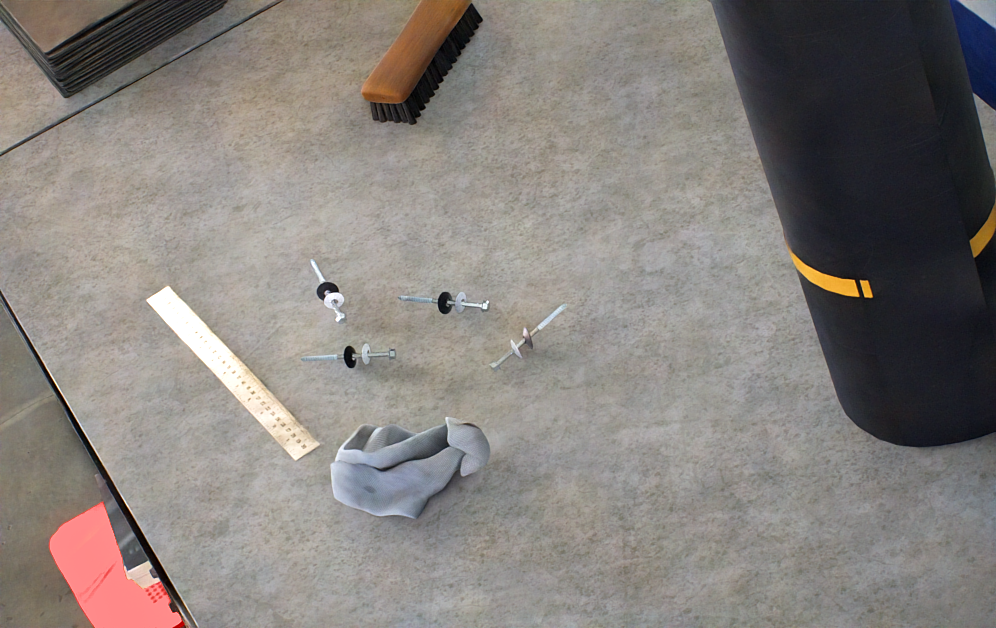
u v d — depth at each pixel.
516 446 2.511
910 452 2.369
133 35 3.096
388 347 2.654
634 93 2.816
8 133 3.084
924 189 2.171
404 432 2.524
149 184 2.944
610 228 2.682
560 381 2.554
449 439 2.496
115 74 3.105
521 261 2.686
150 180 2.948
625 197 2.708
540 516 2.441
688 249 2.629
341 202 2.829
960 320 2.260
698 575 2.341
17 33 3.180
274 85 3.004
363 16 3.046
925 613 2.243
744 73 2.150
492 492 2.479
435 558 2.442
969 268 2.230
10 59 3.186
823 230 2.218
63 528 3.824
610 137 2.778
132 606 3.681
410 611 2.407
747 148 2.707
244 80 3.026
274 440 2.609
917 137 2.140
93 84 3.103
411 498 2.474
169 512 2.581
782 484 2.386
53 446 3.959
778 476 2.393
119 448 2.664
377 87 2.872
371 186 2.833
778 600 2.297
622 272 2.633
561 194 2.739
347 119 2.924
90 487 3.875
